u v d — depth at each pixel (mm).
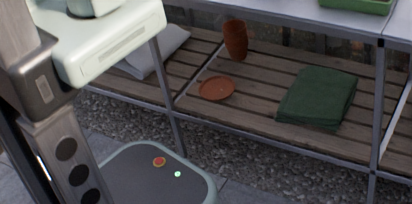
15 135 1600
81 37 1161
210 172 2293
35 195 1749
